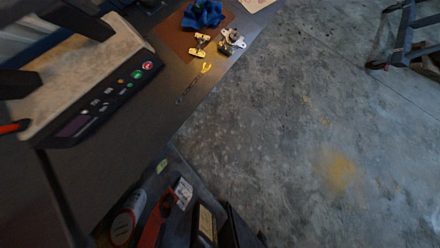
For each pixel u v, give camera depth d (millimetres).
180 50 439
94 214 270
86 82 290
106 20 365
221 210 745
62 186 287
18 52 352
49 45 398
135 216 632
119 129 338
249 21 503
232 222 716
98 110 303
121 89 323
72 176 295
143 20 492
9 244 247
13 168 297
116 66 314
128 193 765
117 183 293
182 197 713
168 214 411
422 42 1406
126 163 309
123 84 322
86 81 291
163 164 827
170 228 709
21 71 266
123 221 613
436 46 976
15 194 279
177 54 433
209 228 630
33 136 249
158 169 816
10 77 242
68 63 308
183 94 373
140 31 470
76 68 303
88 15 265
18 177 291
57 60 310
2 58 357
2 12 177
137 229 703
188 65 419
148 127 342
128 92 339
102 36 318
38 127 253
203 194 773
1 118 340
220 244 655
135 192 745
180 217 728
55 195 284
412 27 1256
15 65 364
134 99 371
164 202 420
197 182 796
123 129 339
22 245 248
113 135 332
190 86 385
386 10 1691
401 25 1336
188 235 699
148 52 337
